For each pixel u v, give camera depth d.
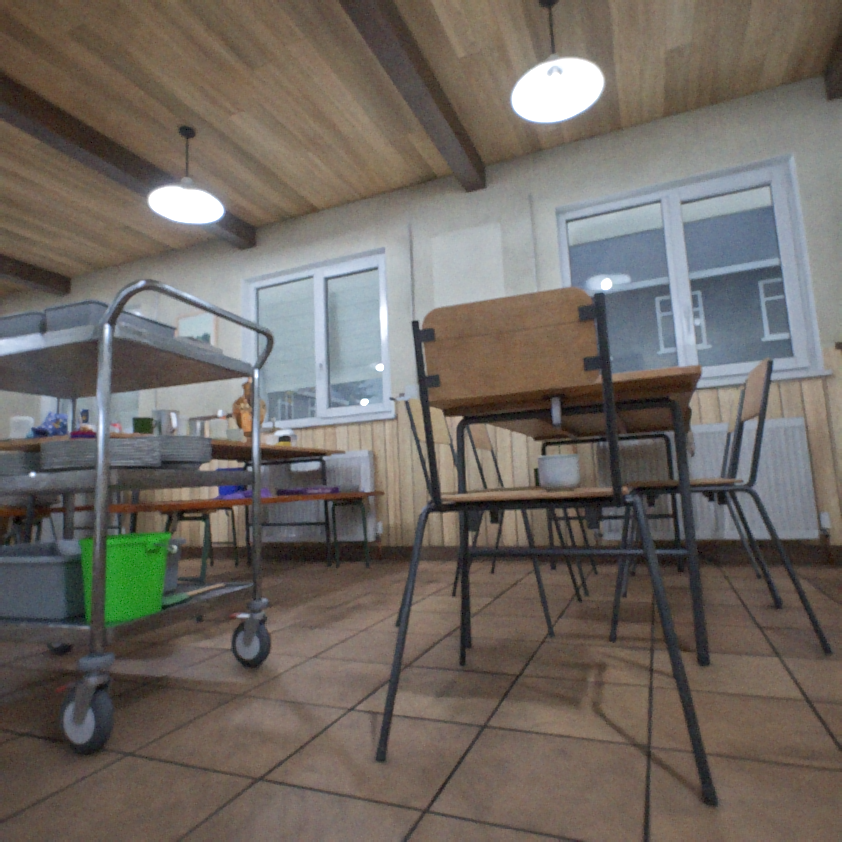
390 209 4.002
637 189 3.358
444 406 1.705
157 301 4.818
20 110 2.808
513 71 2.897
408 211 3.943
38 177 3.642
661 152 3.314
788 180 3.125
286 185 3.873
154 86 2.885
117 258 4.916
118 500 4.275
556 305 0.993
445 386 1.078
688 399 1.803
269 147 3.438
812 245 2.966
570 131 3.418
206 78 2.848
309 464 3.940
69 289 5.269
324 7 2.460
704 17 2.610
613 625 1.634
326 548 3.538
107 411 1.140
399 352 3.858
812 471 2.867
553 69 2.400
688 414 2.194
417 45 2.686
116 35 2.559
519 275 3.579
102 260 4.943
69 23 2.483
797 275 3.043
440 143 3.215
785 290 3.083
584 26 2.629
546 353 1.009
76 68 2.742
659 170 3.308
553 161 3.567
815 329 2.958
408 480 3.736
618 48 2.774
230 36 2.594
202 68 2.779
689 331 3.224
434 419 2.283
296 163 3.619
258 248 4.440
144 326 1.353
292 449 3.174
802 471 2.798
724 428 2.951
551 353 1.006
